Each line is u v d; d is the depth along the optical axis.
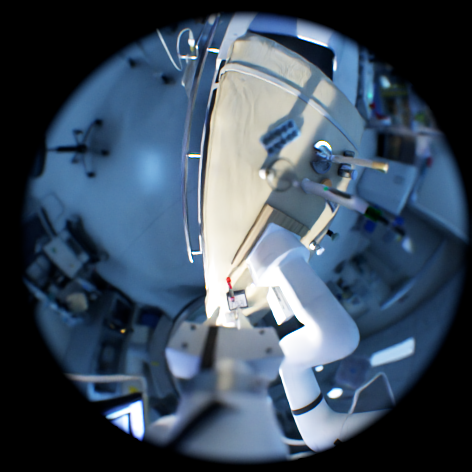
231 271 0.331
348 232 2.150
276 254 0.211
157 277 1.369
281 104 0.111
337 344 0.080
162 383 0.409
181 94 0.370
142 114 0.358
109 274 1.055
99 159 0.377
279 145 0.156
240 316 0.174
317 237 0.355
